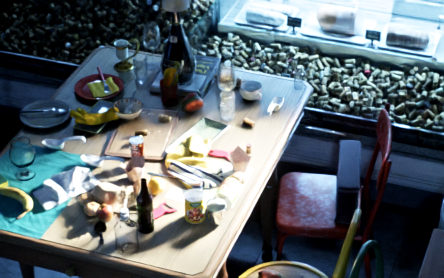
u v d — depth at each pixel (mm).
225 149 3957
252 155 3927
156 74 4342
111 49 4568
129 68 4424
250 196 3723
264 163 3886
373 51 4679
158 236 3537
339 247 4652
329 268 4538
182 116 4139
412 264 4563
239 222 3614
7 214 3623
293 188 4239
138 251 3473
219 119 4124
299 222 4062
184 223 3595
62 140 3941
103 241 3476
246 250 4629
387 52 4662
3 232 3545
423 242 4686
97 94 4238
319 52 4776
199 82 4294
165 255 3458
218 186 3768
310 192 4218
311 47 4774
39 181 3780
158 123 4077
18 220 3597
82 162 3878
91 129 4046
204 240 3523
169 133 4021
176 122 4085
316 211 4119
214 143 3989
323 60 4705
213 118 4129
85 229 3563
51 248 3489
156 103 4215
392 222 4799
